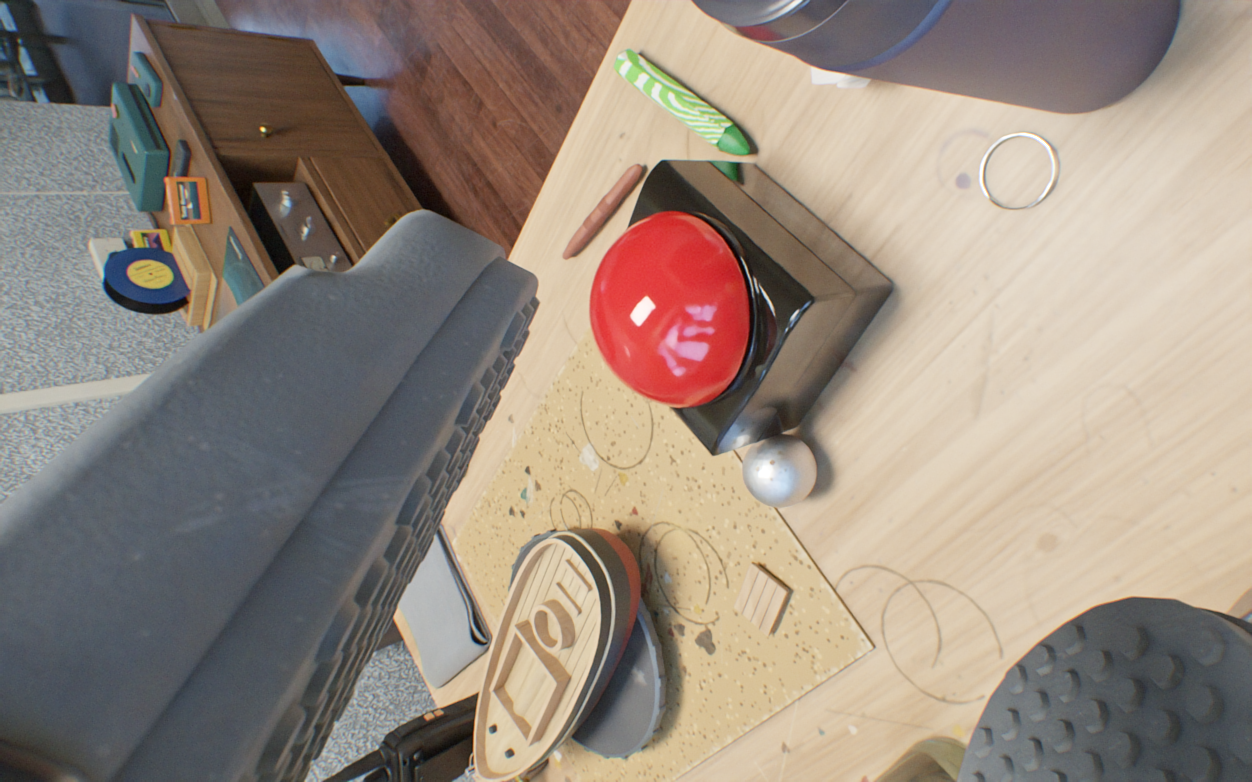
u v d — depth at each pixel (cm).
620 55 52.1
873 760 49.1
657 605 60.3
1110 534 37.5
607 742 63.3
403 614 90.0
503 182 189.1
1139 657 7.3
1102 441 37.1
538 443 67.5
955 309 41.0
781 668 52.7
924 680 45.7
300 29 249.5
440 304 5.0
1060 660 8.2
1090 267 36.3
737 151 47.3
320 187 181.4
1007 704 8.6
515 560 68.6
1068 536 38.9
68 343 179.8
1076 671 7.9
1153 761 6.7
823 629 49.8
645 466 58.7
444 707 76.9
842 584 48.6
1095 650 7.7
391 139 221.5
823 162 45.0
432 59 201.7
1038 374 38.7
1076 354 37.3
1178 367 34.5
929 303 41.9
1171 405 34.9
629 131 54.9
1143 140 34.1
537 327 65.5
